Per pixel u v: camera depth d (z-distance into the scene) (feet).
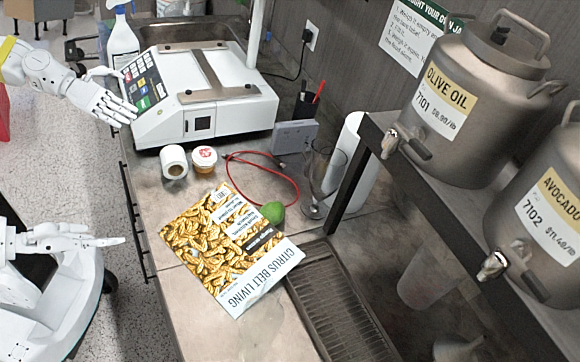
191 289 2.419
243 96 3.206
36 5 8.163
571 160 1.213
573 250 1.250
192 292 2.406
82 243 1.887
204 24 5.066
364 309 2.550
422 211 1.881
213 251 2.577
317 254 2.787
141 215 2.719
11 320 3.548
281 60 4.617
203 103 3.074
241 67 3.581
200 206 2.764
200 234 2.642
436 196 1.773
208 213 2.735
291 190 3.190
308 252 2.783
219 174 3.147
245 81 3.422
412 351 2.426
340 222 3.062
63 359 3.900
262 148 3.472
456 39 1.638
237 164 3.268
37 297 3.402
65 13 9.251
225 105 3.132
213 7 6.543
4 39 2.543
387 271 2.829
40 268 3.445
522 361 2.391
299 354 2.276
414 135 1.769
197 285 2.447
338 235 2.968
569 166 1.209
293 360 2.243
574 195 1.191
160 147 3.223
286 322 2.401
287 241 2.637
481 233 1.672
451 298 2.775
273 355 2.240
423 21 2.590
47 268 3.524
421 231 3.095
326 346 2.328
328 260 2.711
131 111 3.182
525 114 1.503
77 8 10.305
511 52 1.480
